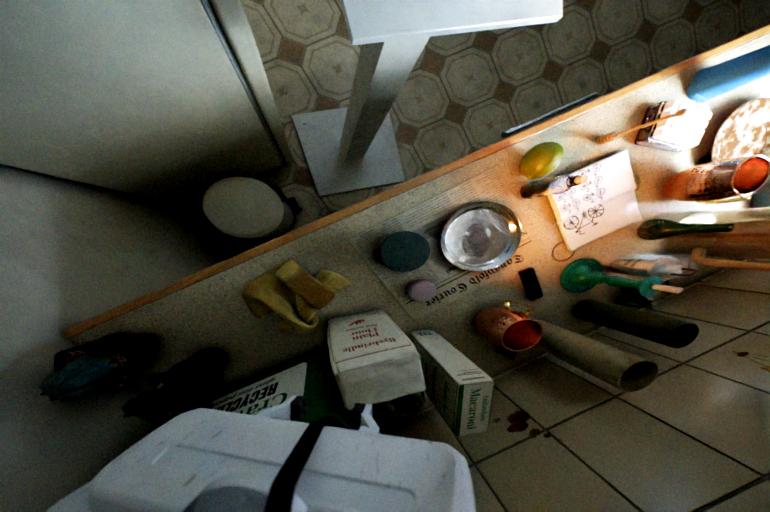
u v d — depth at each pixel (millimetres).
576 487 346
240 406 382
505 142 429
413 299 458
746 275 558
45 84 370
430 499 107
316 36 1062
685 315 526
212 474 125
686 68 444
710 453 324
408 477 120
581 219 487
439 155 1282
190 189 971
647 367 388
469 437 472
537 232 489
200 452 140
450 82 1195
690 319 513
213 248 1172
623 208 491
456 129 1260
